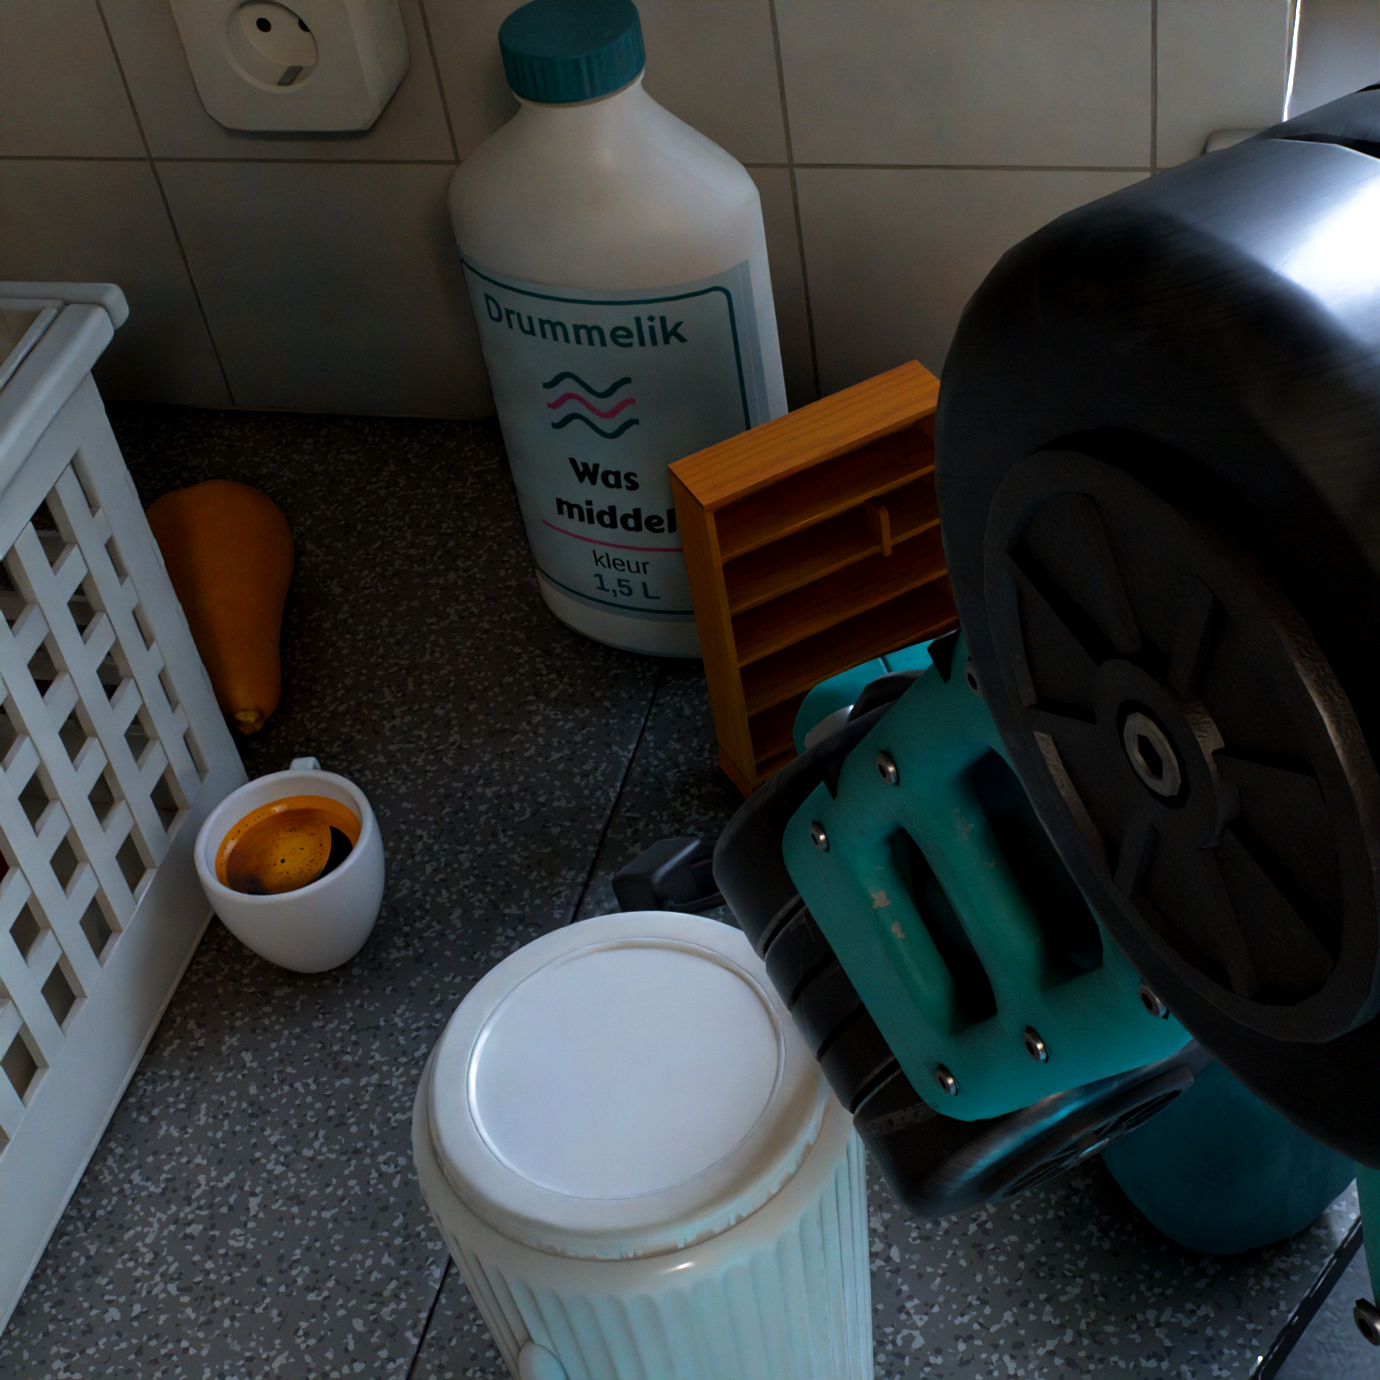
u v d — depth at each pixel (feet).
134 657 2.609
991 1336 2.284
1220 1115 2.162
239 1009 2.736
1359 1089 0.690
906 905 1.229
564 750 2.988
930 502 2.759
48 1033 2.486
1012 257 0.691
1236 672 0.639
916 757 1.060
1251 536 0.611
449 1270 2.429
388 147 3.245
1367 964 0.632
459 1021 1.870
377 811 2.952
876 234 3.148
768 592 2.678
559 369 2.780
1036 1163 1.333
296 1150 2.571
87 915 2.858
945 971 1.223
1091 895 0.818
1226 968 0.717
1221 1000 0.730
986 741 0.973
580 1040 1.845
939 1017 1.211
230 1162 2.571
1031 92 2.939
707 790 2.898
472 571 3.286
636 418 2.793
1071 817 0.779
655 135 2.623
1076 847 0.812
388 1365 2.353
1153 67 2.873
